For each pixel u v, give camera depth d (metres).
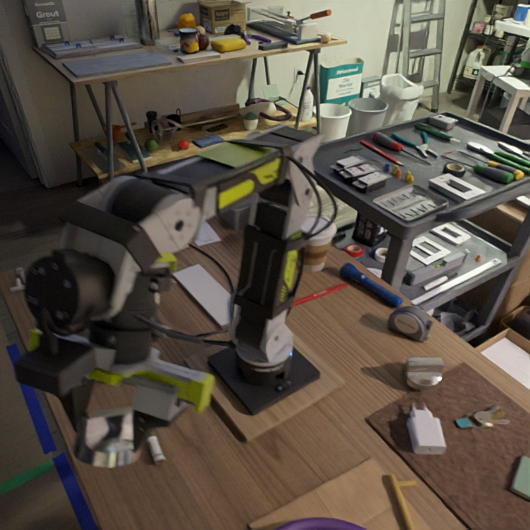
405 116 3.396
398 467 0.745
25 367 0.364
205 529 0.667
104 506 0.688
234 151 0.532
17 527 1.339
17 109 2.495
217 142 2.618
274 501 0.700
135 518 0.676
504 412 0.818
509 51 3.585
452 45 3.924
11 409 1.630
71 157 2.746
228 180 0.453
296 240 0.655
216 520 0.677
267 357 0.763
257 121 2.752
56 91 2.499
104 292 0.391
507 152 1.409
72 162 2.767
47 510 1.377
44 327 0.366
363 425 0.801
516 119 2.951
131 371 0.445
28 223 2.488
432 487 0.718
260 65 3.064
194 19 2.529
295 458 0.752
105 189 0.426
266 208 0.646
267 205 0.669
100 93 2.626
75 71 1.983
